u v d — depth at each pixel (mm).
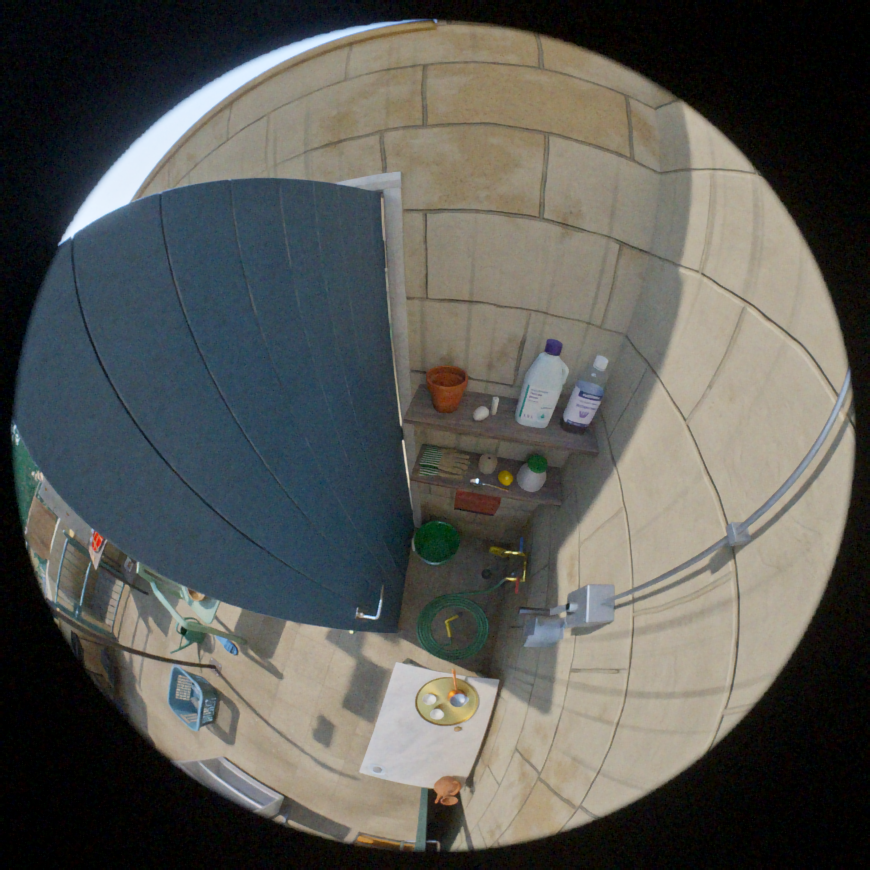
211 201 106
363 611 691
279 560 318
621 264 481
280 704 870
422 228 564
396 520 1222
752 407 174
